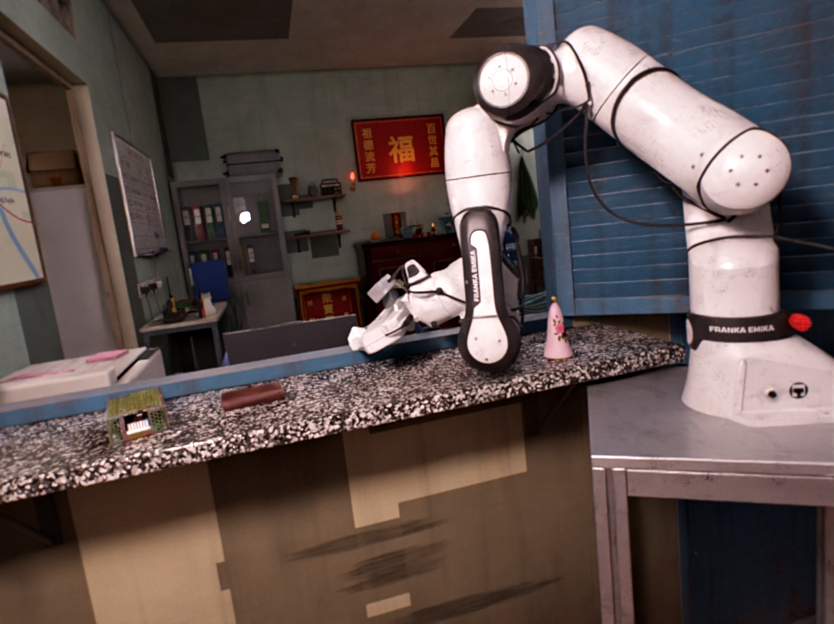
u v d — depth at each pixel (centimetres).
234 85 508.1
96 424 87.7
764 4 90.1
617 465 66.2
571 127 106.6
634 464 65.5
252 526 104.1
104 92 300.7
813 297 94.0
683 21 95.3
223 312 356.4
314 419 78.4
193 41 413.1
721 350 73.3
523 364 93.2
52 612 96.6
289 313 503.7
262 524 104.5
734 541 136.3
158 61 447.9
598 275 109.7
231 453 75.7
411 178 561.6
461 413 112.6
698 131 67.4
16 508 93.2
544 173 114.1
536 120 82.1
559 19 104.0
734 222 75.2
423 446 111.3
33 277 173.4
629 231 105.9
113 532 97.7
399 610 114.2
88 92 270.6
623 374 96.1
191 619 103.1
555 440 119.2
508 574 120.1
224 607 104.5
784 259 95.1
